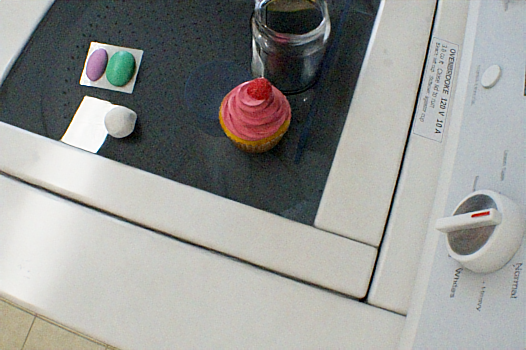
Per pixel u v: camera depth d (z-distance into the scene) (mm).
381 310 399
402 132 453
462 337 326
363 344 387
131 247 417
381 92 469
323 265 408
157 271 409
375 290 404
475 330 317
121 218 443
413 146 453
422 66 483
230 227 420
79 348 1238
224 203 427
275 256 411
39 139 450
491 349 296
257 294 403
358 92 469
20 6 511
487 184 373
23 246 416
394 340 388
